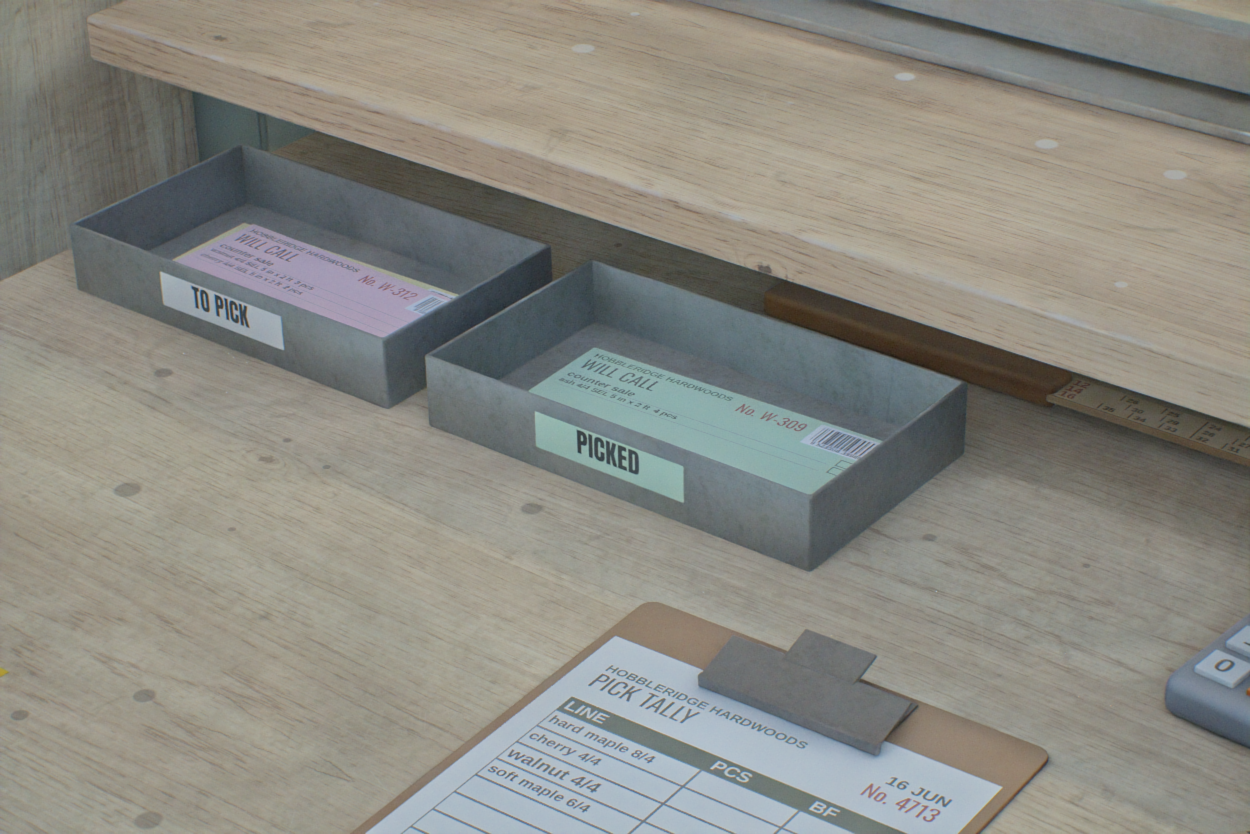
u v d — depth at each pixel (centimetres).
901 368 150.1
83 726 129.6
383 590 139.3
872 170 151.5
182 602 138.7
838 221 145.9
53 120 188.4
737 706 129.4
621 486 146.1
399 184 182.3
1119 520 143.8
